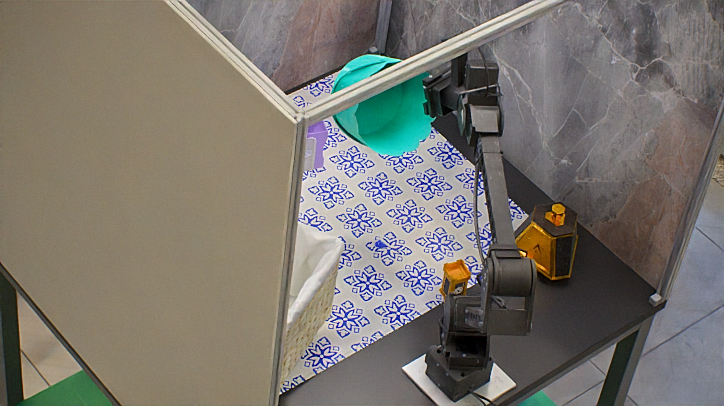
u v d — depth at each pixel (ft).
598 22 11.039
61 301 10.643
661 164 11.115
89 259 9.972
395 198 12.058
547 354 11.185
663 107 10.874
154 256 9.193
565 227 11.439
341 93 7.560
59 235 10.202
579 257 11.836
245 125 7.755
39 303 10.986
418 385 10.864
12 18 9.415
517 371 11.057
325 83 12.846
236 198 8.128
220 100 7.849
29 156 10.064
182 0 7.904
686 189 11.020
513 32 11.789
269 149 7.666
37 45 9.290
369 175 12.196
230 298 8.641
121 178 9.119
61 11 8.855
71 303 10.514
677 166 10.998
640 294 11.647
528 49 11.733
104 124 9.007
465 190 12.186
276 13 12.083
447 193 12.146
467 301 10.527
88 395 12.812
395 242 11.756
